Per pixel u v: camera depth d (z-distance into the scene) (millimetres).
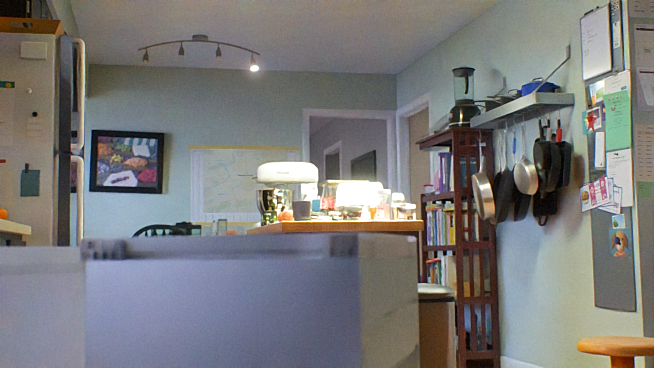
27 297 1764
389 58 7003
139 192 7000
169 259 1443
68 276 1917
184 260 1428
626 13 3987
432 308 3229
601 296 4174
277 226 3587
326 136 10552
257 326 1381
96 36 6150
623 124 3987
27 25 3674
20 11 3614
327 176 10563
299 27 5991
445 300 3243
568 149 4311
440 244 5719
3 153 3458
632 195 3911
